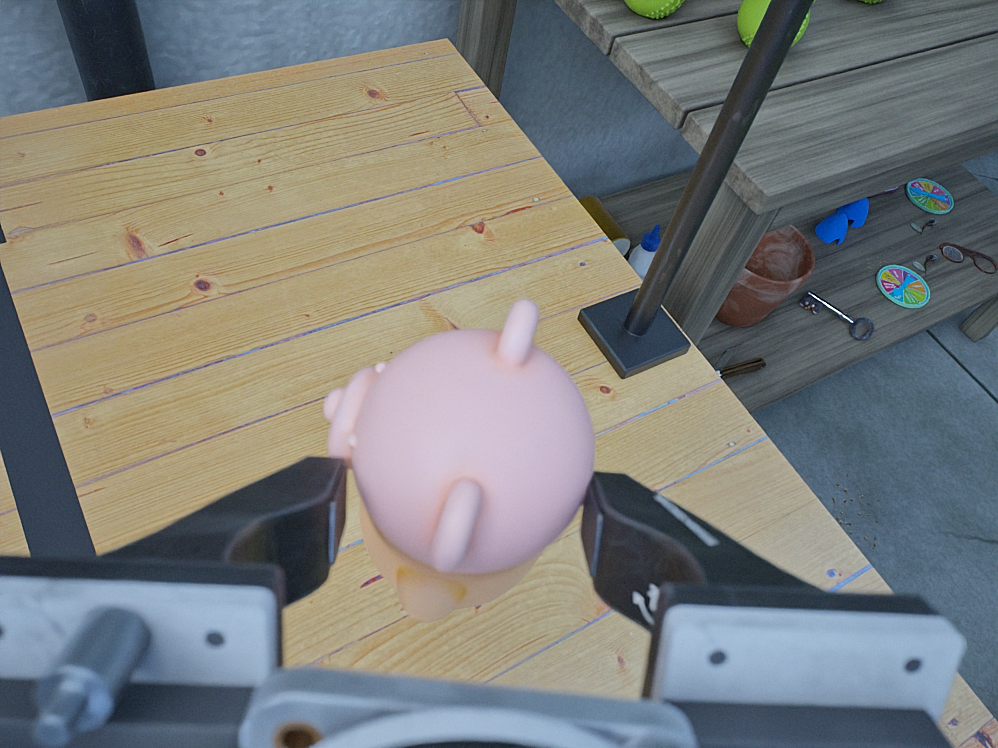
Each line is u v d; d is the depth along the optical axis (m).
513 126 0.686
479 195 0.629
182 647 0.107
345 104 0.666
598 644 0.437
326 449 0.478
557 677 0.423
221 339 0.511
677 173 1.604
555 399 0.173
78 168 0.576
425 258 0.581
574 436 0.173
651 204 1.477
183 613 0.106
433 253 0.585
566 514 0.175
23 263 0.520
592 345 0.559
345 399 0.184
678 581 0.152
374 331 0.535
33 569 0.110
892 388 1.665
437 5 0.998
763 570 0.144
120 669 0.098
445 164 0.643
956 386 1.698
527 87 1.194
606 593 0.168
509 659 0.425
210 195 0.582
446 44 0.739
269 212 0.582
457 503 0.155
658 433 0.525
